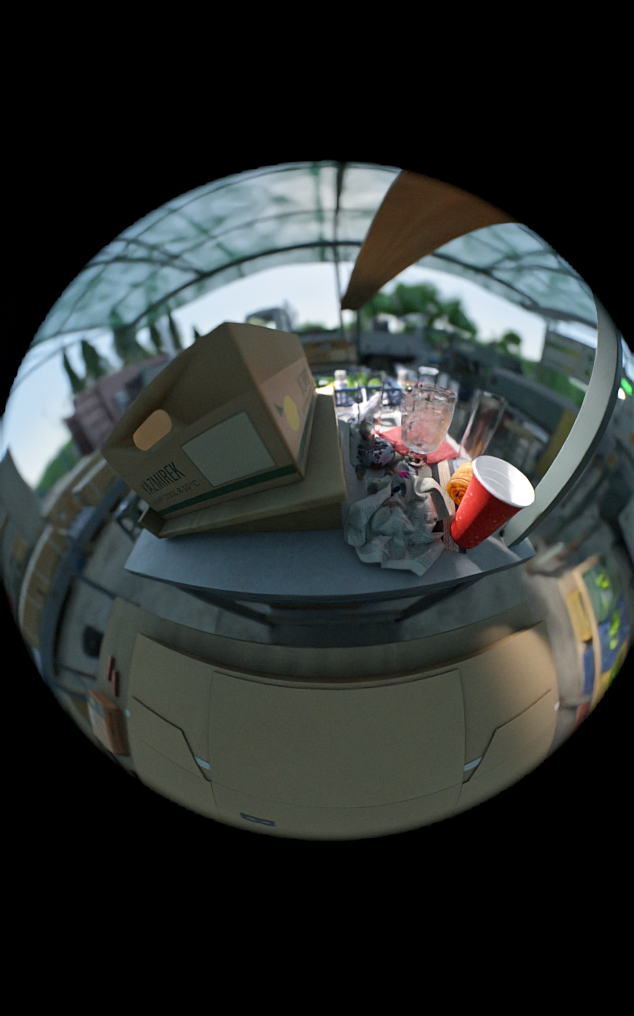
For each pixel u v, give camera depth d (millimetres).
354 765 67
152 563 227
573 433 79
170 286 1192
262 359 141
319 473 203
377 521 235
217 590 208
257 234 815
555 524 949
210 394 126
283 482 204
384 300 6582
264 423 151
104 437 2782
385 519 236
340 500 180
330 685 138
